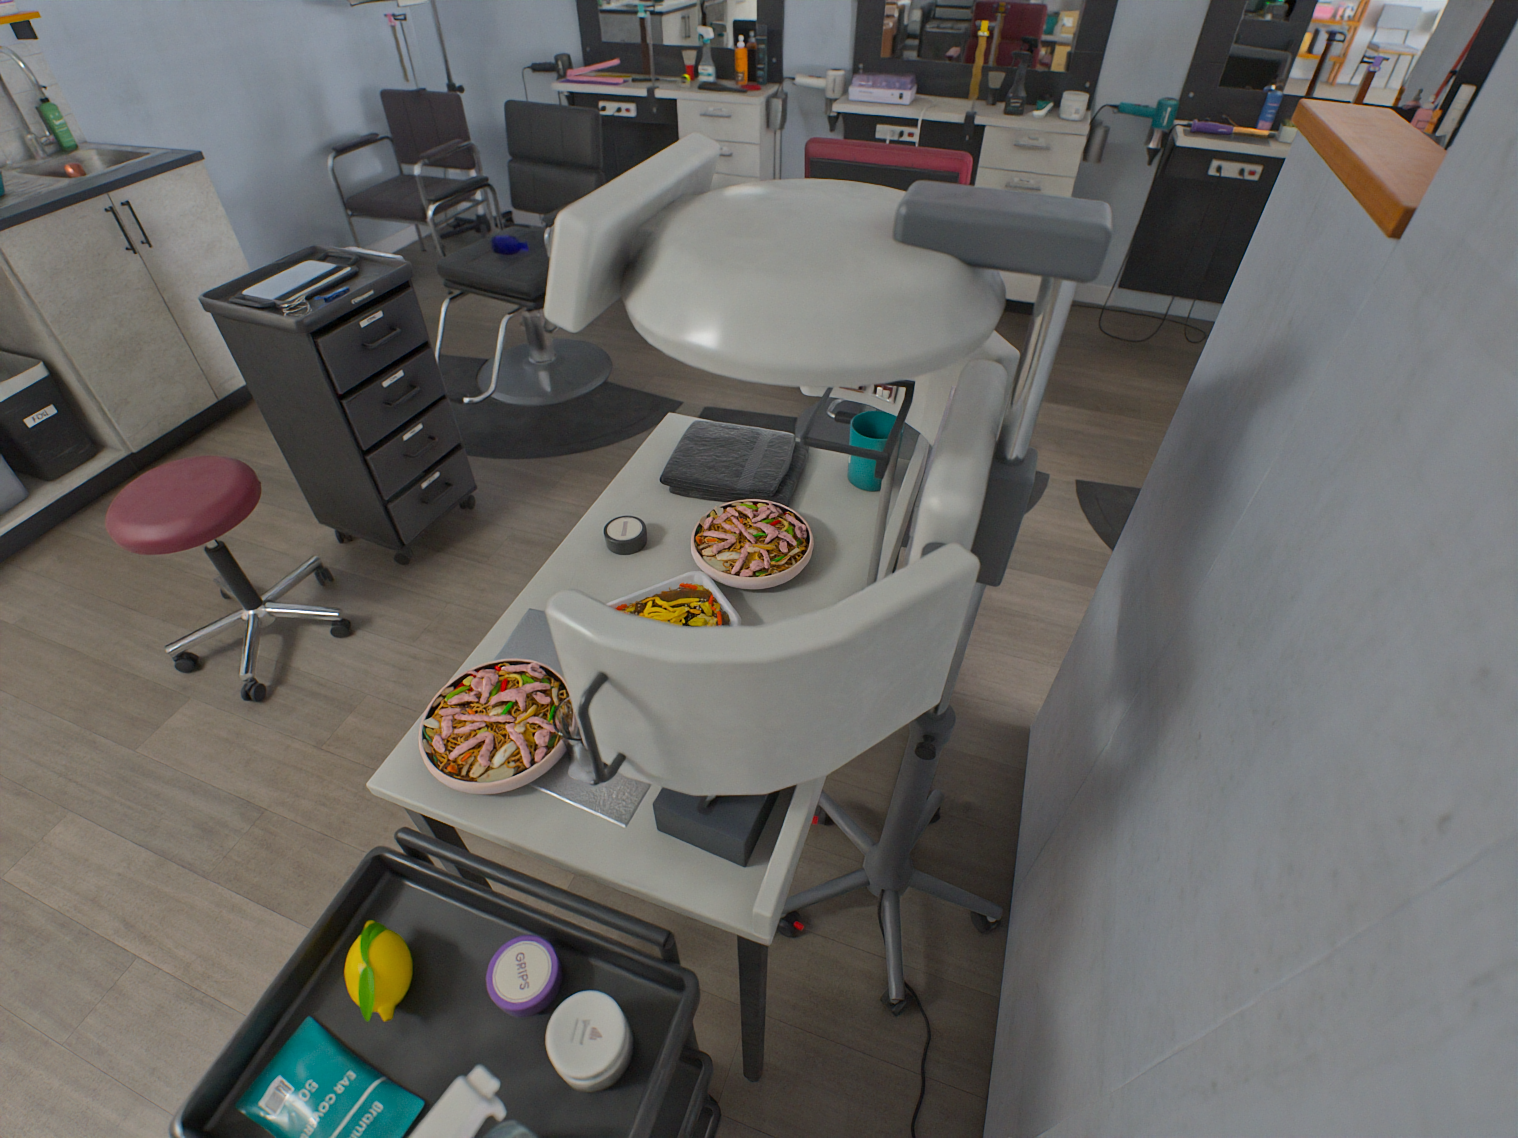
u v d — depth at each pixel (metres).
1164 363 3.268
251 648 1.921
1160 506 1.164
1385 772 0.464
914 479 1.202
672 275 0.628
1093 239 0.582
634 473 1.312
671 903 0.769
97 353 2.385
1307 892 0.515
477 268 2.698
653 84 3.445
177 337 2.625
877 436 1.289
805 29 3.367
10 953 1.446
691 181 0.769
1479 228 0.492
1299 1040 0.478
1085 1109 0.822
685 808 0.781
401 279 1.918
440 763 0.851
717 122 3.445
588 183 2.772
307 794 1.725
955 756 1.808
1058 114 3.073
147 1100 1.271
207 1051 1.332
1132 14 2.932
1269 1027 0.516
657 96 3.449
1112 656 1.236
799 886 1.575
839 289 0.584
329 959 0.715
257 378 1.933
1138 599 1.162
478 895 0.728
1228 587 0.807
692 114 3.458
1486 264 0.476
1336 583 0.582
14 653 2.030
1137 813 0.918
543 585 1.108
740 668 0.560
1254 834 0.613
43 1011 1.370
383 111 3.921
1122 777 1.016
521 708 0.885
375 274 1.941
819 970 1.452
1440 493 0.475
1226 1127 0.533
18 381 2.249
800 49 3.429
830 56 3.407
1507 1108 0.312
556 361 3.141
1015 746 1.829
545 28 3.741
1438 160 0.698
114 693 1.933
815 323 0.583
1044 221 0.590
